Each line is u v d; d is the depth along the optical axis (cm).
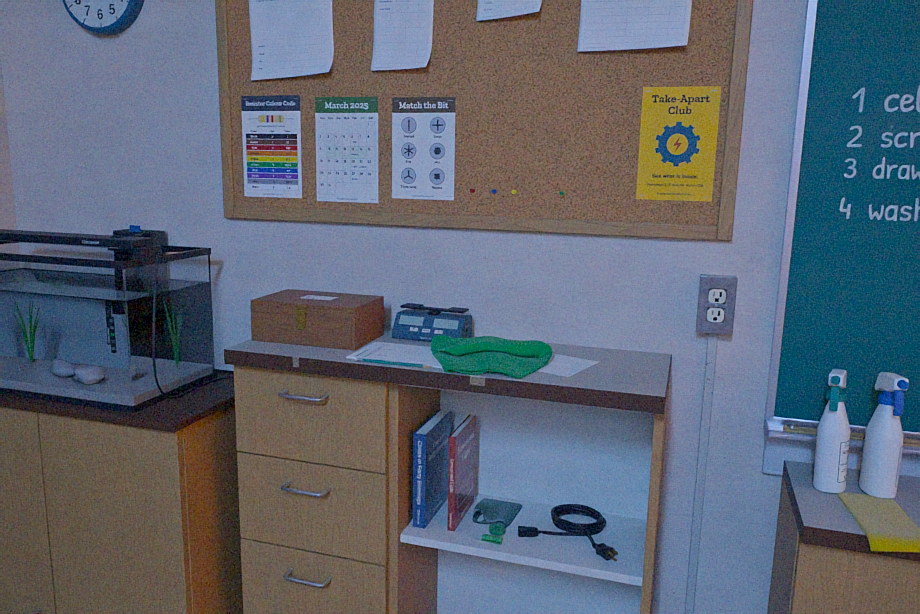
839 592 127.6
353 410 151.2
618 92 150.7
